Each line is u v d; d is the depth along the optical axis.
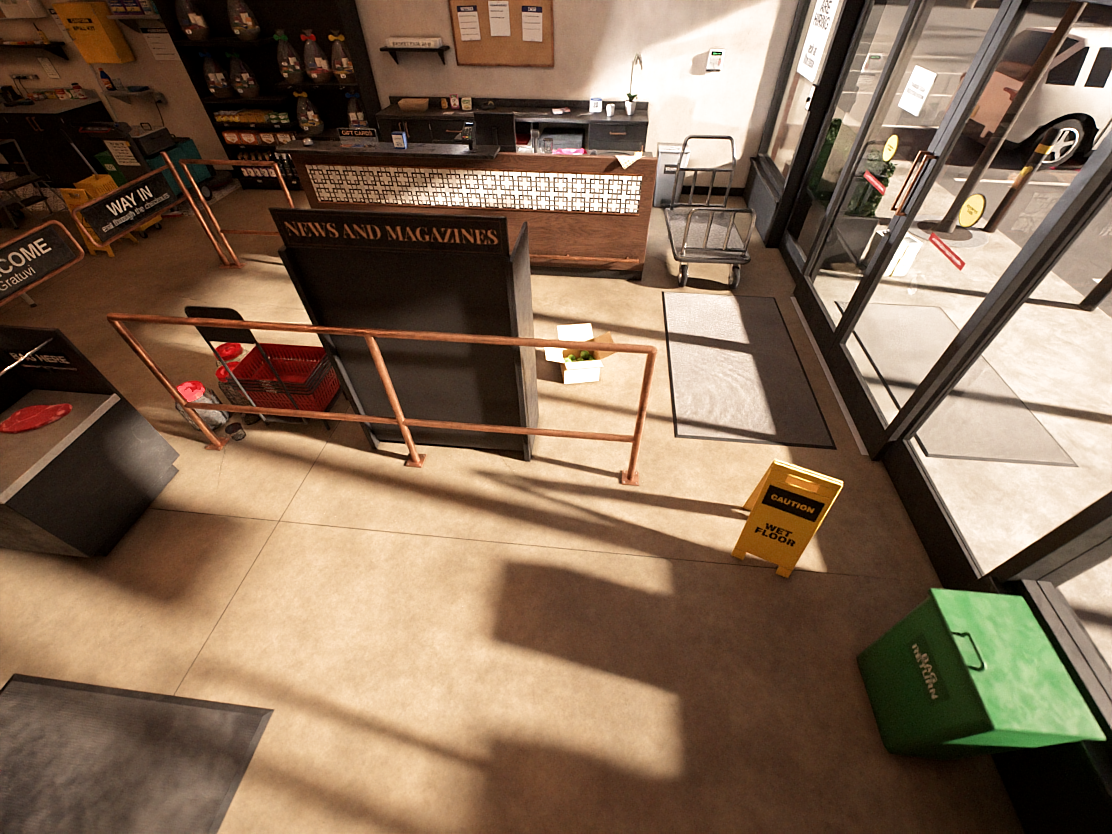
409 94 5.233
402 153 3.492
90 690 1.875
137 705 1.837
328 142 3.687
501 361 2.235
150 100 5.498
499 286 1.934
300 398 2.716
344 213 1.766
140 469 2.419
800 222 4.628
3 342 2.079
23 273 2.859
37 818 1.591
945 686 1.457
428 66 5.021
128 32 5.058
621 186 3.634
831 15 3.730
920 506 2.386
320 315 2.143
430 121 4.972
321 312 2.130
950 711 1.430
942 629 1.484
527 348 2.329
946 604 1.506
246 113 5.194
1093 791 1.375
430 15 4.700
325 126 5.515
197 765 1.702
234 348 3.052
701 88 4.914
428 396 2.468
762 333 3.629
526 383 2.379
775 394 3.134
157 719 1.804
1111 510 1.389
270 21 4.812
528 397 2.482
